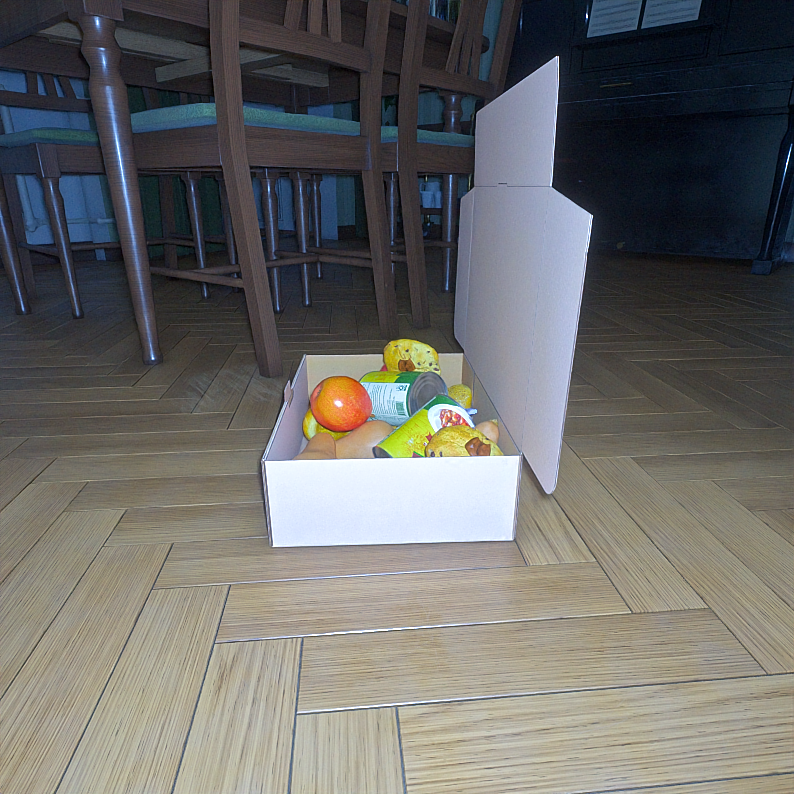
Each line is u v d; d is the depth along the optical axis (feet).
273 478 1.722
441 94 5.493
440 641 1.443
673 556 1.777
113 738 1.189
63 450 2.486
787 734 1.200
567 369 1.329
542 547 1.821
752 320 4.929
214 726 1.215
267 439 2.597
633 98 7.827
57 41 4.530
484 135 2.251
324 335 4.411
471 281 2.591
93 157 4.742
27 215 7.750
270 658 1.390
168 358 3.818
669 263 8.613
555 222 1.414
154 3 3.193
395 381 2.292
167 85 5.636
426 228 12.650
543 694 1.301
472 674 1.346
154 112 3.293
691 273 7.614
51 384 3.313
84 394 3.155
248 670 1.356
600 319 4.960
